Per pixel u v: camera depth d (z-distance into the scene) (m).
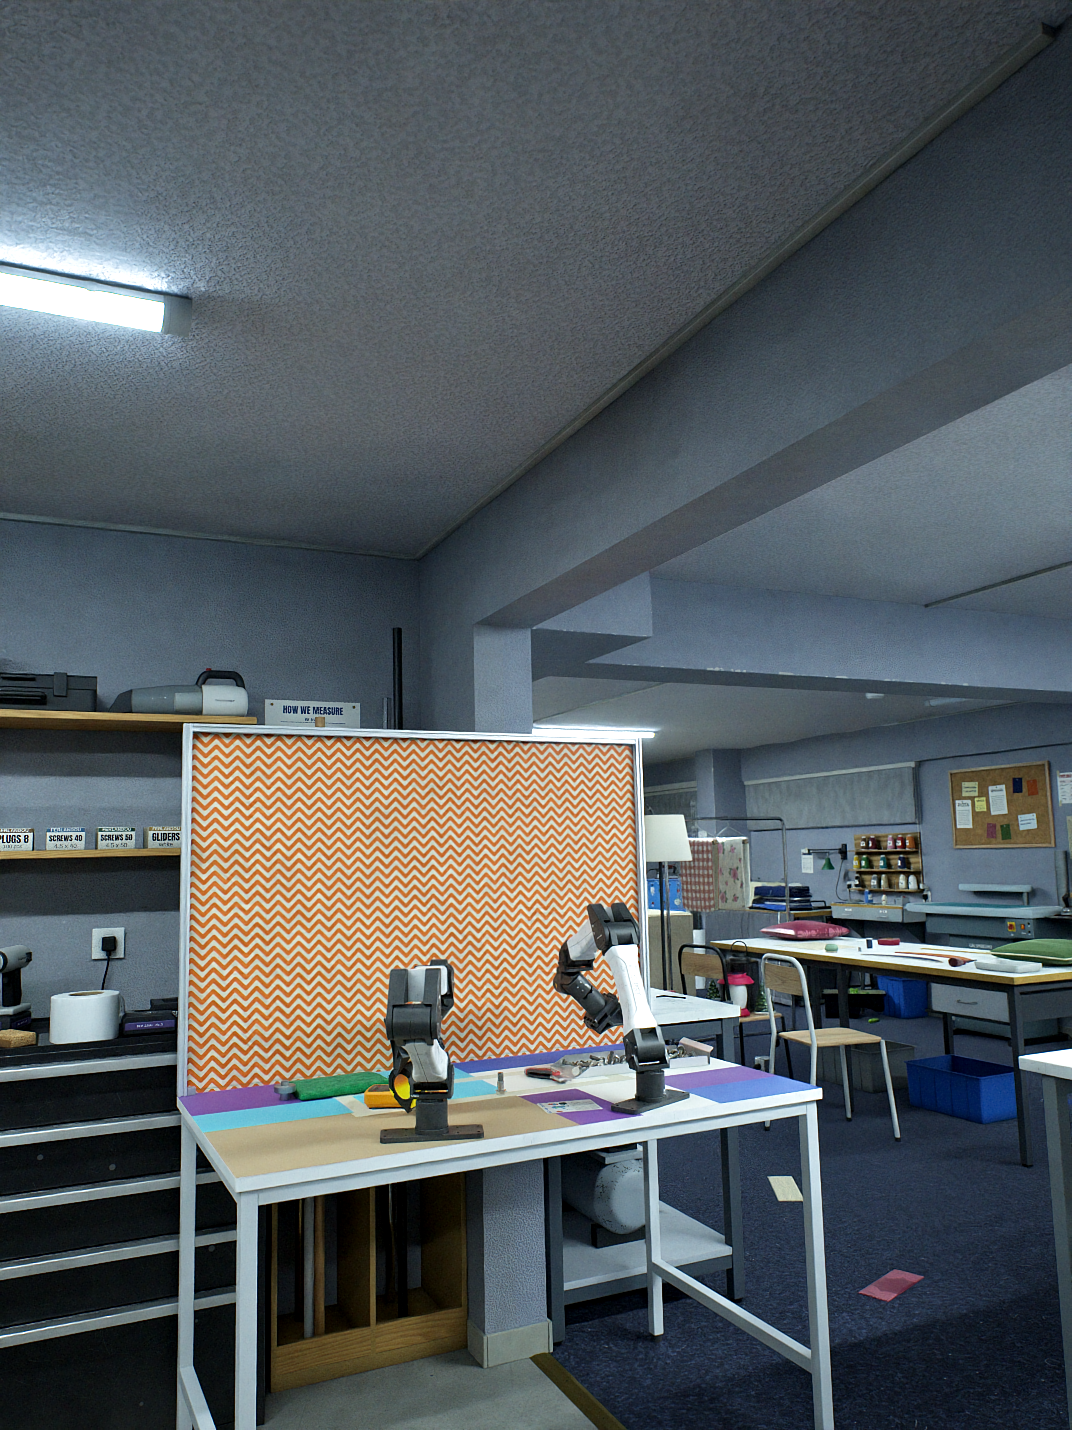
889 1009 8.279
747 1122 2.298
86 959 2.935
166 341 2.011
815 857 9.572
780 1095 2.333
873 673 4.223
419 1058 1.943
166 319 1.845
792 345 1.735
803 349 1.709
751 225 1.682
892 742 8.627
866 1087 5.758
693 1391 2.627
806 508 3.097
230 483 2.778
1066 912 6.699
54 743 2.967
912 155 1.495
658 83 1.365
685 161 1.521
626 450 2.235
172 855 2.902
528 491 2.696
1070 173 1.263
